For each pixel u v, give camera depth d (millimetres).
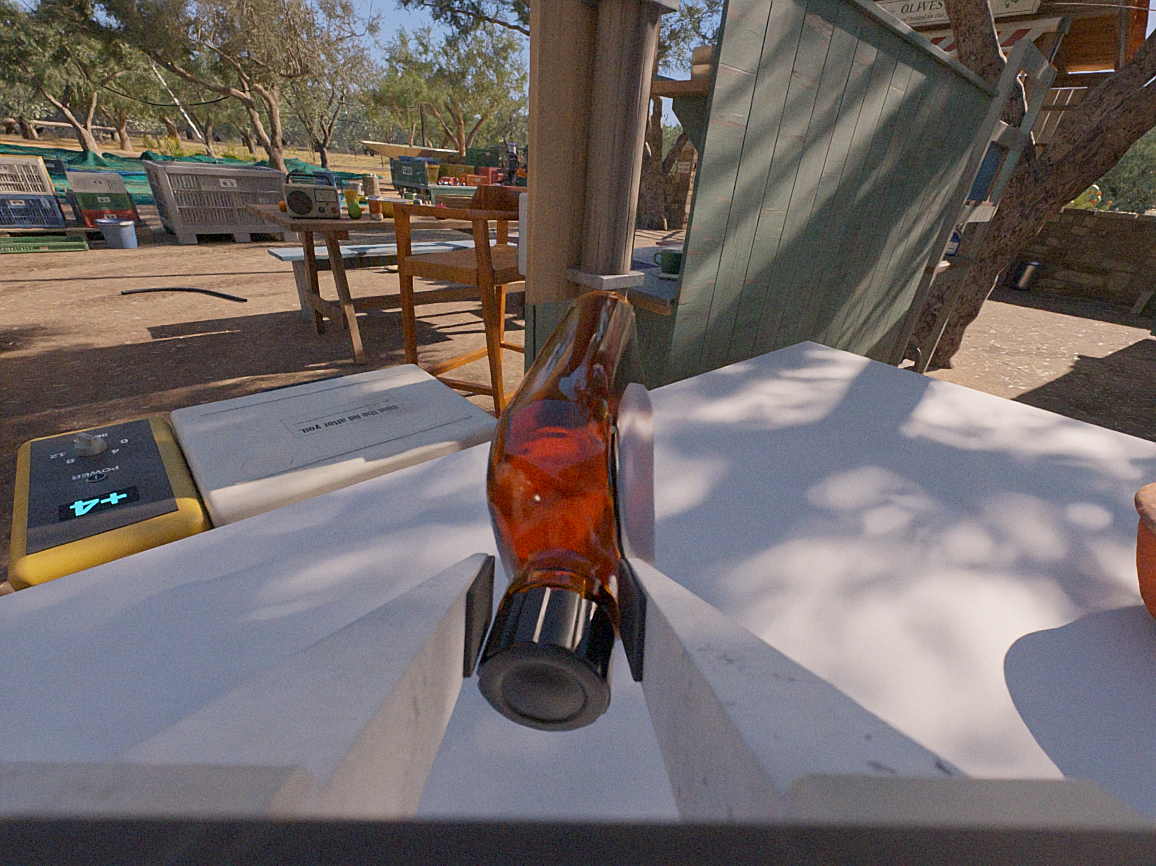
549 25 717
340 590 460
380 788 55
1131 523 657
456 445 858
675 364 1122
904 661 437
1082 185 2958
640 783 335
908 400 985
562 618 111
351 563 491
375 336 3265
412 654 67
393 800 60
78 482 664
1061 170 2947
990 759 367
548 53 733
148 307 3437
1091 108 3106
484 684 113
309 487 709
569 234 893
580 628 112
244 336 3083
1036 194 3071
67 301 3417
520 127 31508
